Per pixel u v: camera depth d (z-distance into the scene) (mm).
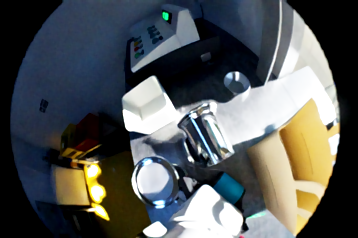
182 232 68
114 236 1165
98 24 431
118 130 1565
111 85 960
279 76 262
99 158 1527
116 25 504
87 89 868
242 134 286
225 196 184
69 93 785
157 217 287
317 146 79
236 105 317
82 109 1046
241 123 296
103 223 1325
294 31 82
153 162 232
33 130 761
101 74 810
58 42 334
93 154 1619
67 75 625
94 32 469
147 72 386
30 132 729
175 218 97
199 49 350
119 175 1516
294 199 61
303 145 132
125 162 1546
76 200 1277
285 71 241
